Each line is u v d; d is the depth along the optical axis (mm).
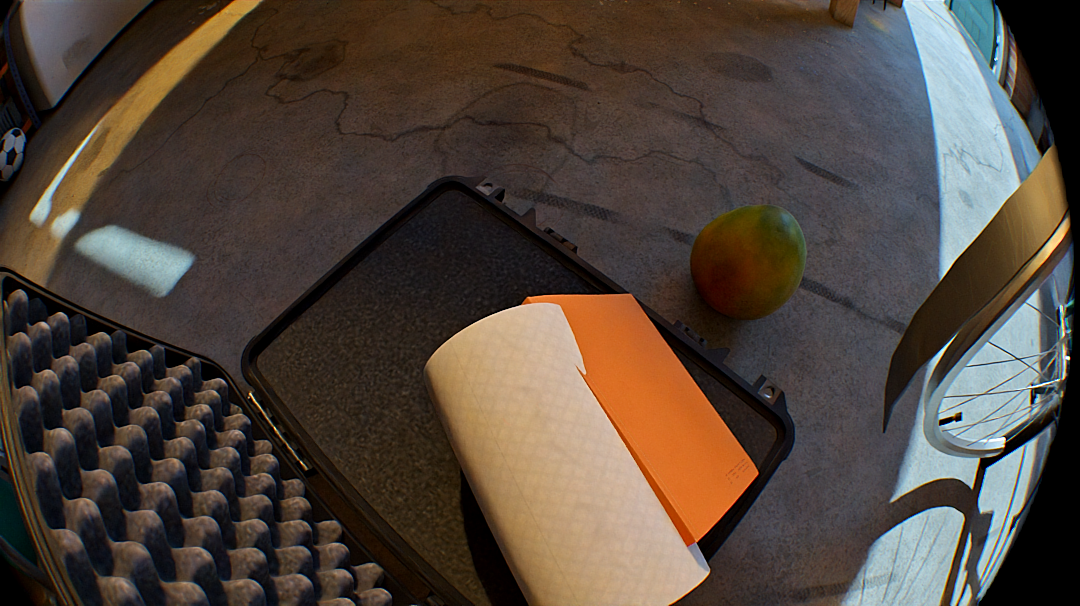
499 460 321
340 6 1099
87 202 861
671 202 703
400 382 474
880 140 758
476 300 511
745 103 807
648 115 796
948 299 243
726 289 540
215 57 1071
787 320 599
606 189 722
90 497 177
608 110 806
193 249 738
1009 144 786
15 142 977
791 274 501
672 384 411
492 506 322
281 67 977
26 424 159
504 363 343
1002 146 776
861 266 627
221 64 1041
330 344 498
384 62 930
